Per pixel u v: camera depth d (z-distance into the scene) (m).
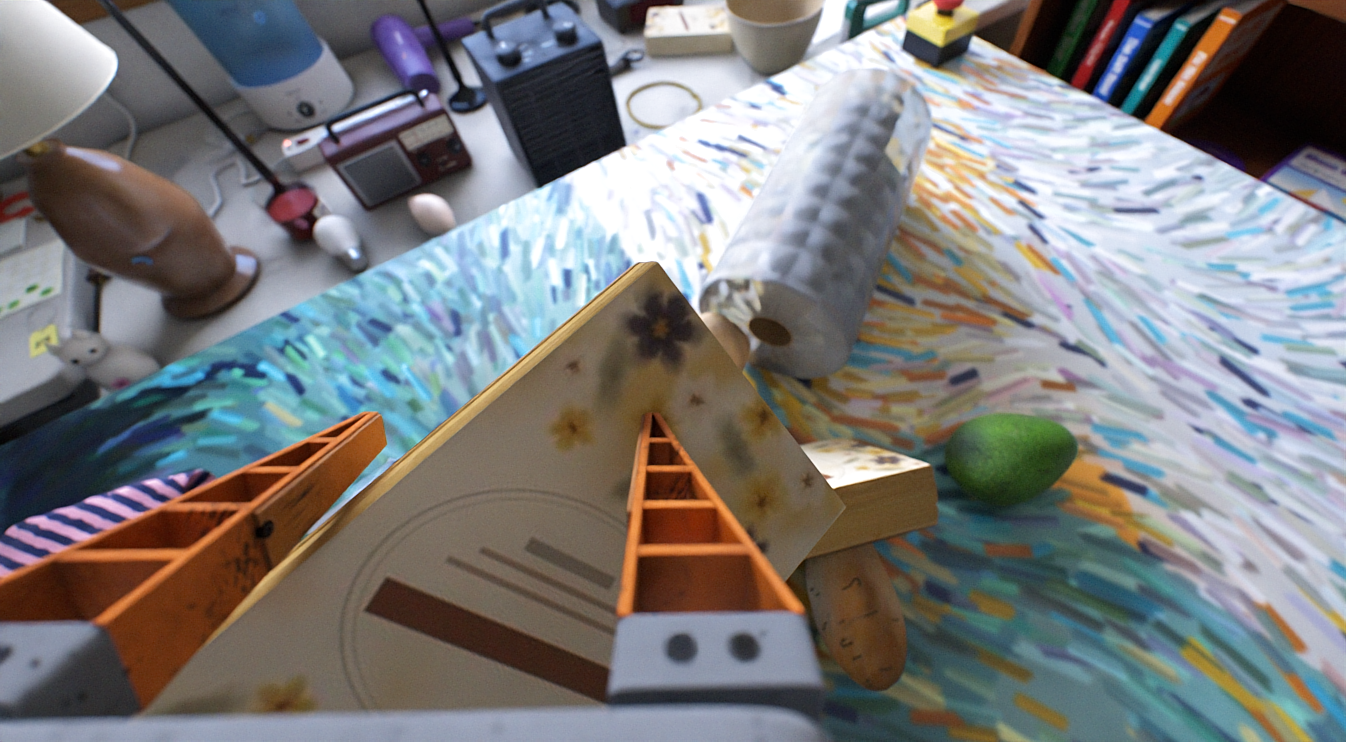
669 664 0.076
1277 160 0.910
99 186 0.667
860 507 0.336
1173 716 0.360
